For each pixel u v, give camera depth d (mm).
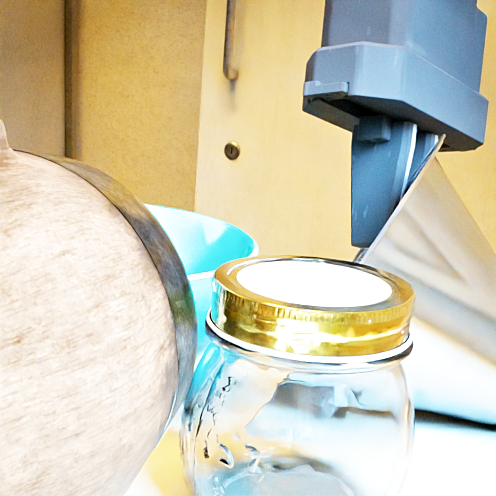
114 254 243
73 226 233
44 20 1713
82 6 1850
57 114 1831
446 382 384
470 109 457
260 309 275
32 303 213
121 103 1902
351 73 404
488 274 378
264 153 1248
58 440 218
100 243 239
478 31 458
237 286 289
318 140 1219
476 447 397
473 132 463
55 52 1776
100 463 233
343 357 276
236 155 1258
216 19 1200
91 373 223
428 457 384
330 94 411
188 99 1856
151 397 251
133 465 254
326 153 1223
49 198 234
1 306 209
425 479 366
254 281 295
